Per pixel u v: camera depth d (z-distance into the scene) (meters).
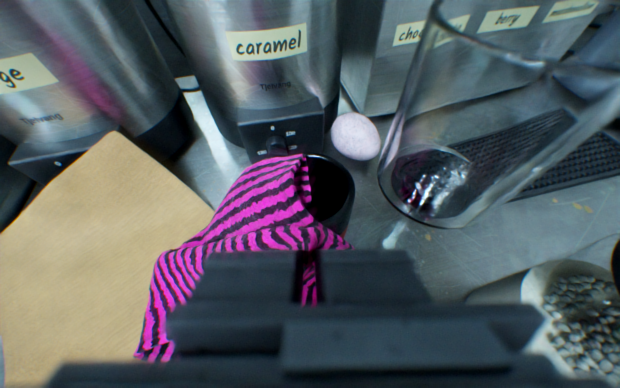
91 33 0.207
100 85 0.228
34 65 0.192
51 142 0.242
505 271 0.241
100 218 0.258
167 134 0.308
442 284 0.235
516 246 0.256
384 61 0.302
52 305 0.227
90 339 0.208
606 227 0.267
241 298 0.053
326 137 0.362
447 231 0.268
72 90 0.216
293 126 0.270
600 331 0.139
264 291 0.055
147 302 0.226
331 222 0.172
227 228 0.197
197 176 0.322
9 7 0.167
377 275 0.060
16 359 0.200
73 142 0.241
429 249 0.256
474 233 0.266
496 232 0.266
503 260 0.248
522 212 0.280
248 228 0.180
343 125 0.295
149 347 0.188
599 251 0.251
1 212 0.281
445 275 0.240
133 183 0.260
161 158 0.315
